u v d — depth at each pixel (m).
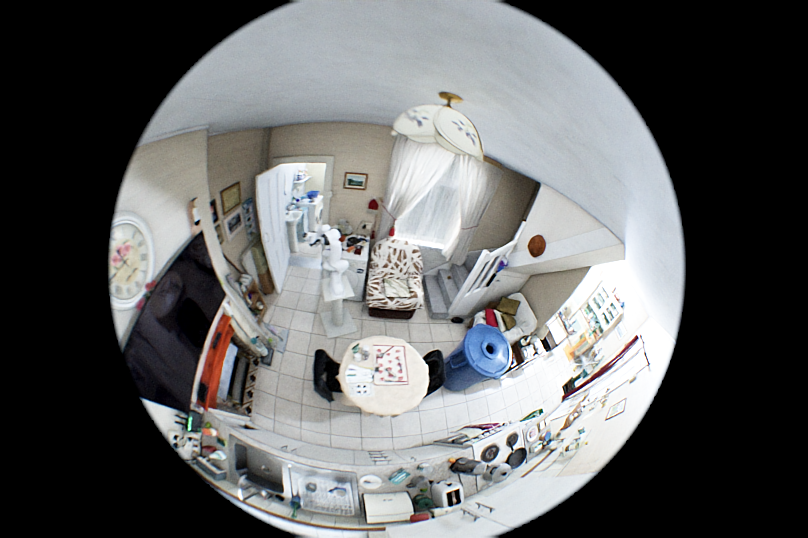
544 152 0.503
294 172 2.886
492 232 2.928
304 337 2.094
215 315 0.806
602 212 0.486
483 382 2.042
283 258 2.766
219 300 0.883
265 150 1.559
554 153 0.419
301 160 1.885
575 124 0.124
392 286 2.550
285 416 1.144
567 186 0.749
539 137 0.379
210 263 0.741
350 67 0.245
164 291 0.238
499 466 0.410
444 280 3.118
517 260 1.949
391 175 2.077
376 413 1.035
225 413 0.509
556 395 1.630
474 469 0.393
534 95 0.143
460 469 0.465
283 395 1.357
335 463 0.505
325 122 1.588
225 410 0.547
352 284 2.542
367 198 2.430
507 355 1.553
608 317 1.681
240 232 1.648
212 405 0.389
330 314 2.494
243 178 1.374
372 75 0.320
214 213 1.014
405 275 2.755
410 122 0.427
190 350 0.395
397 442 1.252
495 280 2.442
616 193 0.179
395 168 2.073
